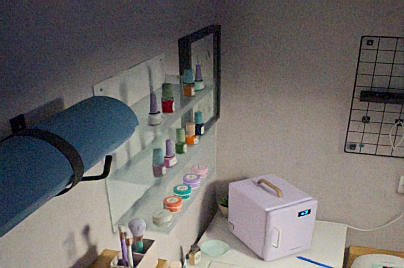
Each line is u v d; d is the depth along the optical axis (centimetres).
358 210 175.0
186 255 163.6
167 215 101.9
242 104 167.6
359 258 163.8
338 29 145.0
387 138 157.8
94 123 67.4
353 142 160.0
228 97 167.8
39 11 69.2
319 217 181.7
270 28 151.2
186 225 158.0
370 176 166.6
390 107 152.3
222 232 173.4
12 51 65.1
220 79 158.6
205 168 124.3
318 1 142.6
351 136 161.3
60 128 62.9
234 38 156.4
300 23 147.6
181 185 115.2
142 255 89.6
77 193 87.9
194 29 135.7
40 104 73.2
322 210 179.7
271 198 152.7
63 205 83.8
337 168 168.9
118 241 108.3
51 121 65.0
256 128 170.6
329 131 162.8
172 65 123.8
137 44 102.2
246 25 153.0
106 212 100.4
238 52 158.4
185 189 113.2
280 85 159.8
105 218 100.3
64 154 59.2
